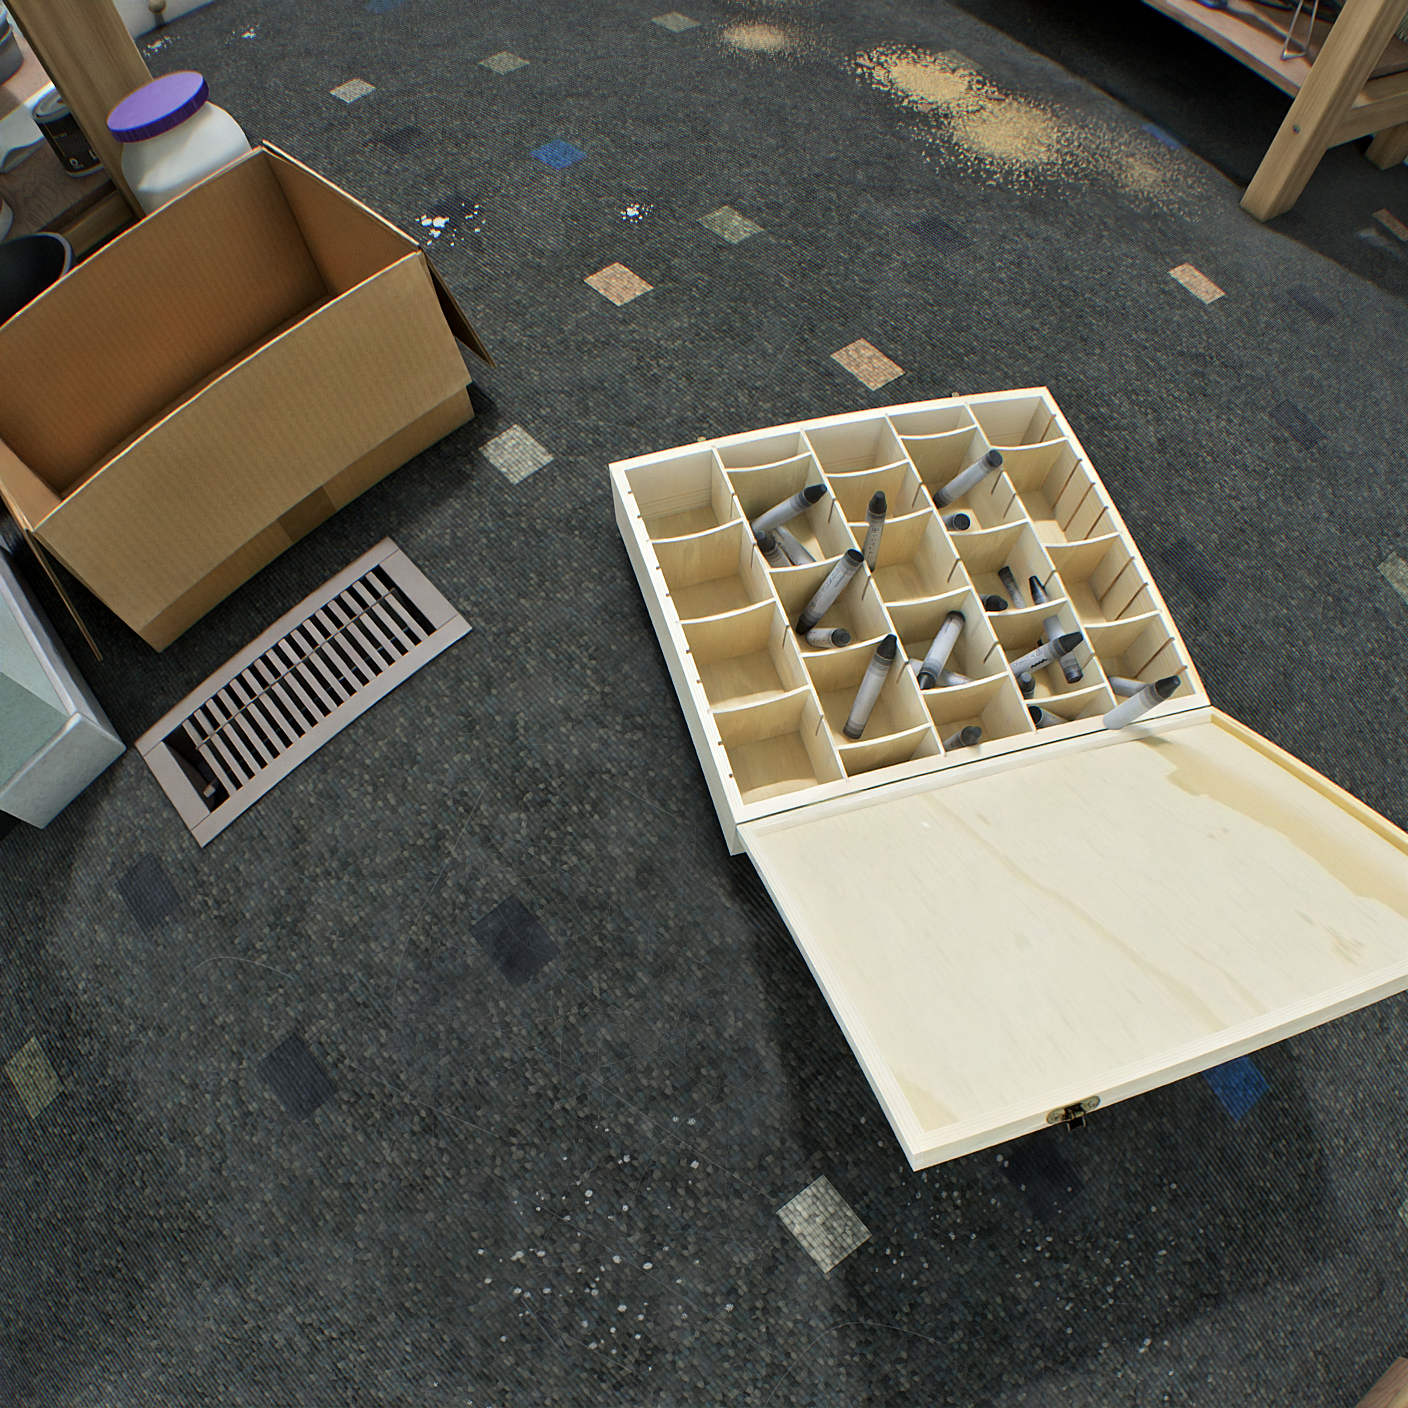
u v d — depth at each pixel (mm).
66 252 663
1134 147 801
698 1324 691
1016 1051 429
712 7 864
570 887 732
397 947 735
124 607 669
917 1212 690
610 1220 703
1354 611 720
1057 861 533
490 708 752
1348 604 721
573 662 752
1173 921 468
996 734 696
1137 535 739
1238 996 415
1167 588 732
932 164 805
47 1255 726
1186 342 762
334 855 747
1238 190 788
